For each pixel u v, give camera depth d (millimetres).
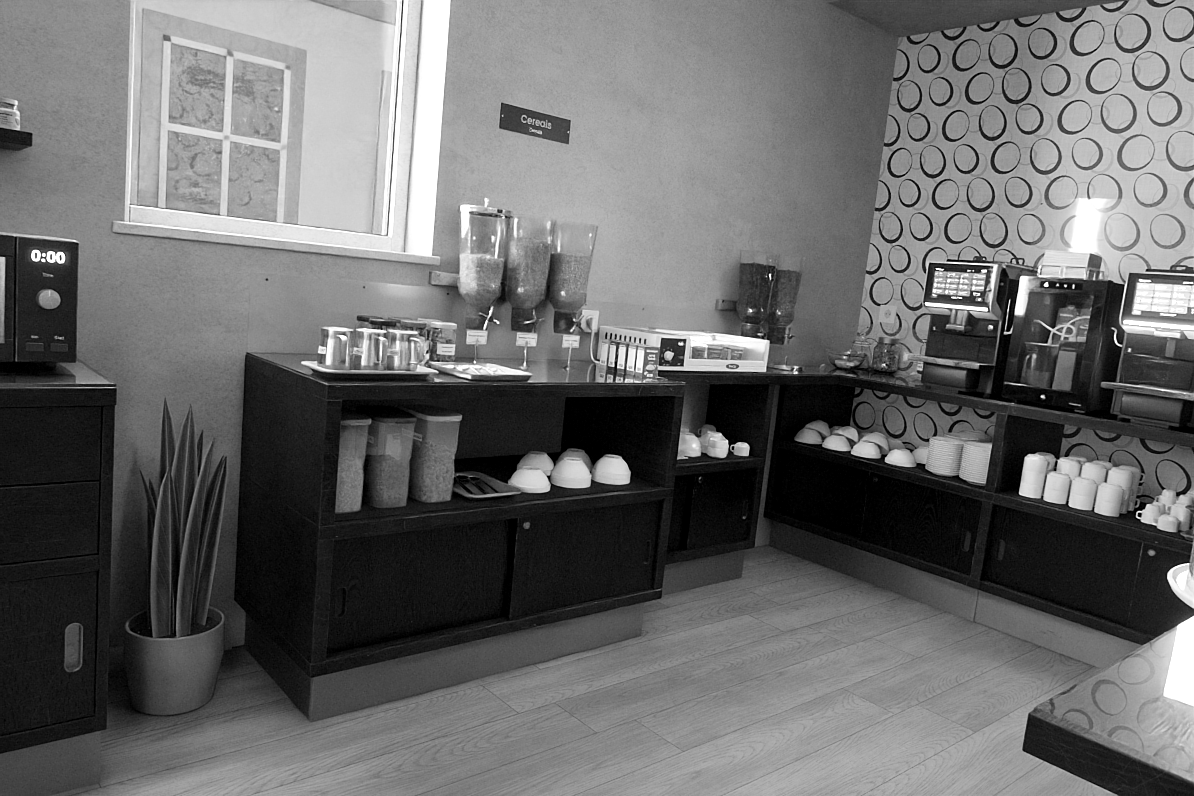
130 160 2390
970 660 3086
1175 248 3410
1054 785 2298
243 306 2470
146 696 2173
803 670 2859
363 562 2241
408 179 2932
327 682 2247
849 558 3919
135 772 1954
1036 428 3540
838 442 4001
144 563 2412
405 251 2961
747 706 2568
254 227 2632
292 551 2240
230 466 2521
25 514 1686
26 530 1692
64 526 1733
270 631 2364
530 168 3022
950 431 4119
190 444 2169
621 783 2105
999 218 3932
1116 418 3207
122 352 2288
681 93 3423
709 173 3598
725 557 3642
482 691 2495
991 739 2517
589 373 2909
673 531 3383
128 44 2181
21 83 2054
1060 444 3729
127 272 2265
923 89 4204
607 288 3342
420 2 2855
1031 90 3820
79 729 1813
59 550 1735
